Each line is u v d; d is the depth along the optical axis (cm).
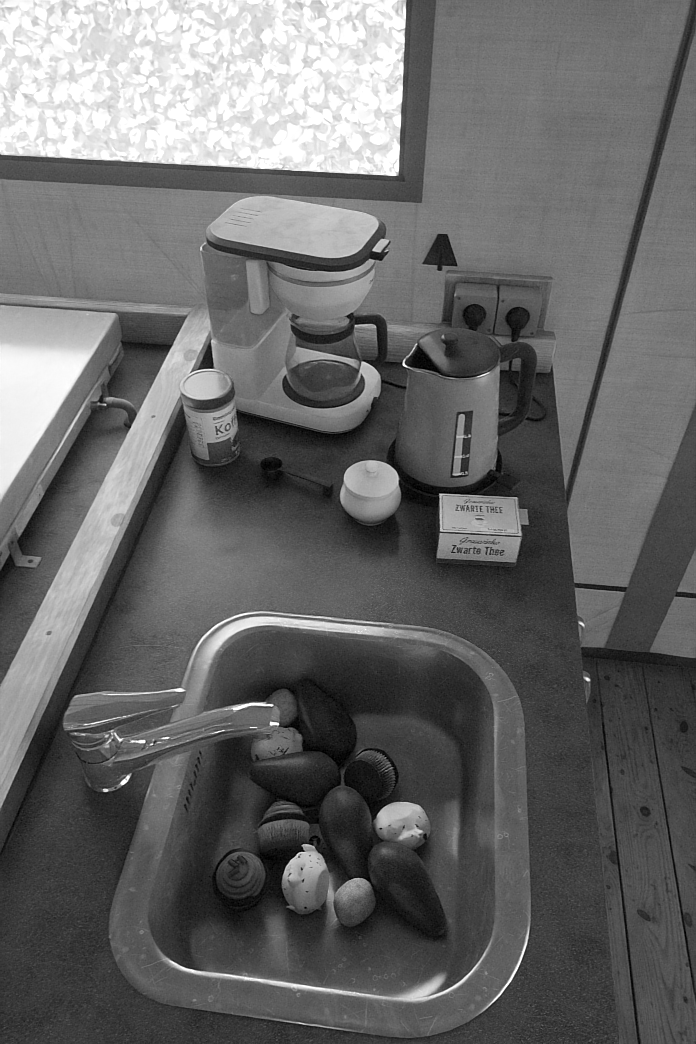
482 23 117.5
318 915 94.3
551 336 142.6
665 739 198.3
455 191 134.7
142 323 149.6
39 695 89.8
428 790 105.3
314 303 118.1
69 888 81.8
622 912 169.5
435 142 129.7
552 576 111.9
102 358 135.9
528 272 143.1
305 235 117.2
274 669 109.6
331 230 118.3
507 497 114.1
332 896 95.9
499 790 89.2
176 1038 72.6
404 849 93.1
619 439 165.3
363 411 132.9
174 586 110.3
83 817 87.1
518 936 78.6
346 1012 73.9
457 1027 73.3
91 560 104.2
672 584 192.2
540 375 146.2
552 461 129.3
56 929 79.0
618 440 165.5
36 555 114.3
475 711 102.7
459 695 105.1
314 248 114.3
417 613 107.2
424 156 131.2
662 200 131.8
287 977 89.6
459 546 111.1
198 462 128.3
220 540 116.5
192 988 75.2
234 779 105.6
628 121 124.4
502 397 141.4
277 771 99.7
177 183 139.4
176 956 87.3
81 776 90.5
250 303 121.3
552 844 85.2
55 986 75.5
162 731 84.7
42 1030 72.9
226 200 140.6
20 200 145.4
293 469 124.5
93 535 107.3
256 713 80.1
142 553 114.6
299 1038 72.6
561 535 117.5
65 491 123.7
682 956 163.5
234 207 123.7
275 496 123.1
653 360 152.0
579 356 153.4
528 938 78.6
